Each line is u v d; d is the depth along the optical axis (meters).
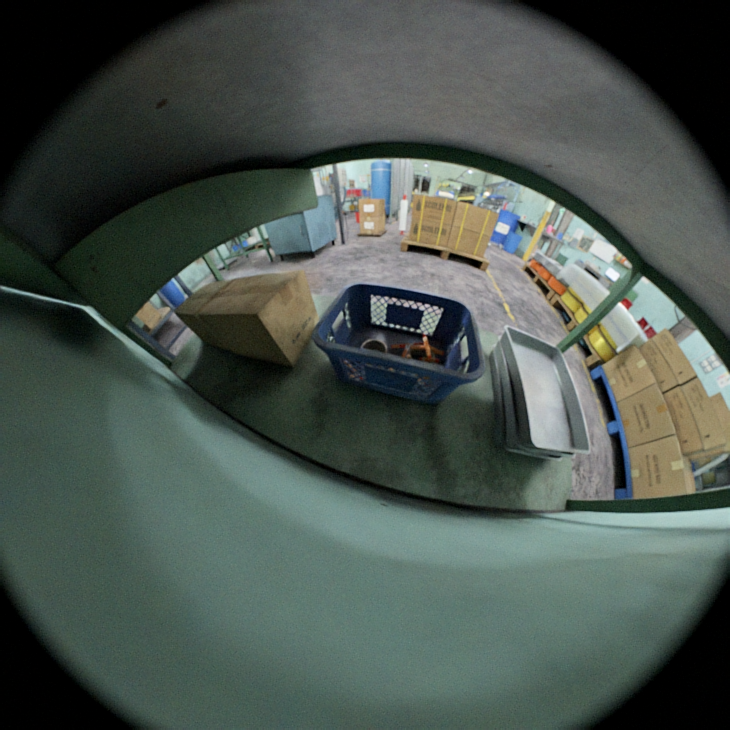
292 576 0.054
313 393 0.473
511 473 0.316
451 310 0.413
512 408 0.316
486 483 0.317
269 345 0.434
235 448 0.259
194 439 0.170
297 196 0.270
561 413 0.283
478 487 0.315
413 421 0.418
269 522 0.101
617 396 0.360
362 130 0.098
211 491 0.094
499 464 0.335
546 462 0.306
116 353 0.159
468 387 0.457
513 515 0.333
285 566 0.060
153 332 0.928
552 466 0.295
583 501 0.165
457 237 1.196
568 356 0.724
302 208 0.310
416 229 1.291
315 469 0.452
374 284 0.427
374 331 0.571
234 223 0.183
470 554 0.114
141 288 0.092
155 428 0.109
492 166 0.119
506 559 0.089
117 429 0.051
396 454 0.379
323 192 2.304
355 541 0.122
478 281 1.183
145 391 0.166
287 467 0.329
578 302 0.715
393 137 0.121
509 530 0.191
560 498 0.236
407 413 0.430
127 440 0.055
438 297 0.396
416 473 0.352
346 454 0.385
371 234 1.953
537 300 1.107
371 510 0.241
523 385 0.289
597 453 0.366
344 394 0.467
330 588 0.053
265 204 0.213
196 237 0.135
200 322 0.423
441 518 0.271
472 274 1.259
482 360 0.280
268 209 0.228
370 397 0.459
